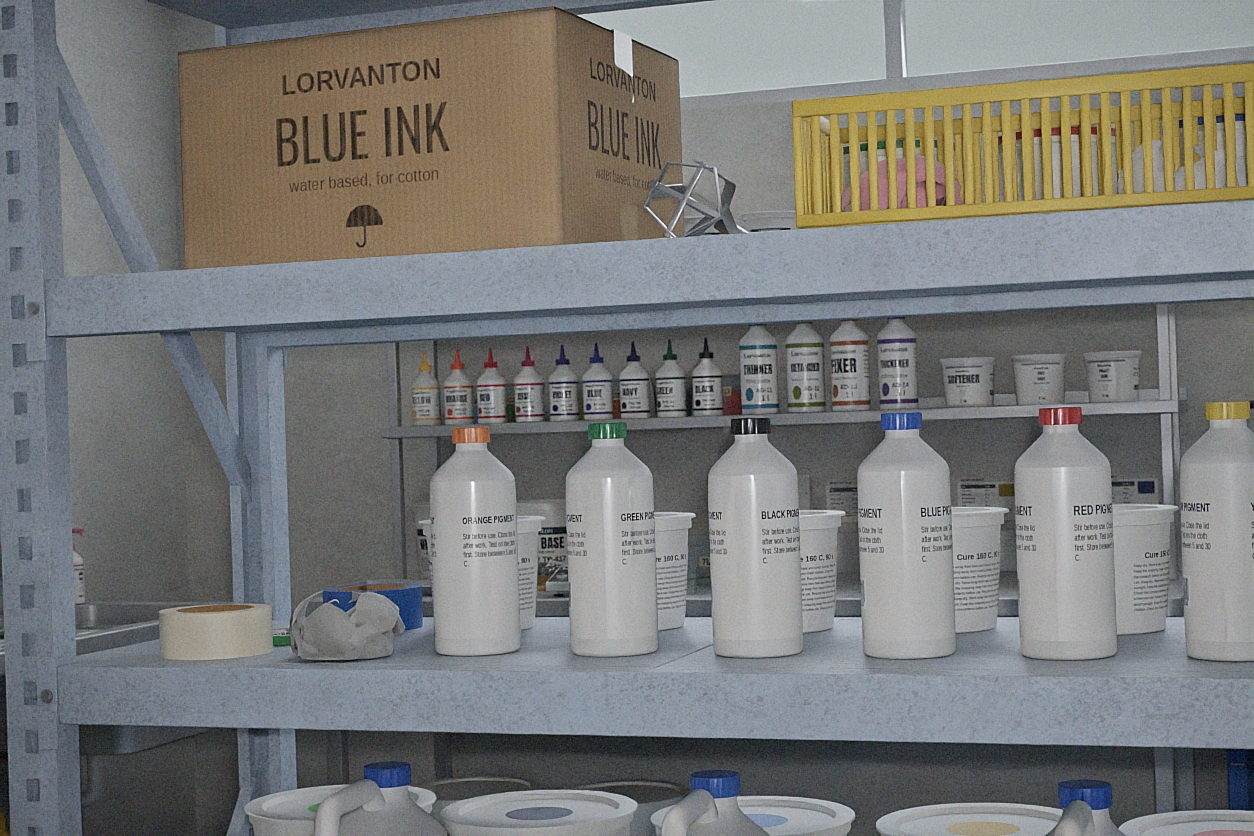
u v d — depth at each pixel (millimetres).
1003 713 1745
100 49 5319
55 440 2078
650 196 1902
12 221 2117
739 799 2272
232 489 2516
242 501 2530
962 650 1937
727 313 2296
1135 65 4842
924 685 1768
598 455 1997
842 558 4976
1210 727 1687
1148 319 4767
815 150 1824
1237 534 1777
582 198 1994
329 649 2033
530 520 2257
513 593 2049
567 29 1974
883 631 1886
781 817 2192
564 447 5262
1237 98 1898
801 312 2267
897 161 1877
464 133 1988
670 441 5165
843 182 2012
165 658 2100
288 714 1977
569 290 1876
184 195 2114
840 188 1818
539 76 1956
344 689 1957
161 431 5533
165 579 5527
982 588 2092
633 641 1979
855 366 4713
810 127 1885
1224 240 1681
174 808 5530
